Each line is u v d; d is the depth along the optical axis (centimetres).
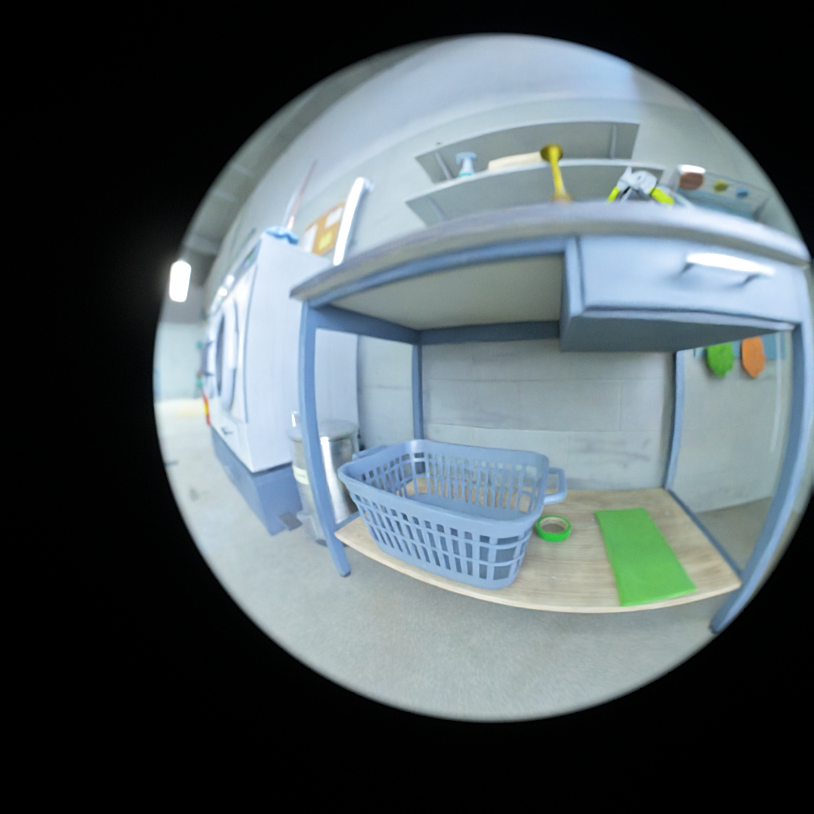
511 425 89.4
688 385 68.9
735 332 26.4
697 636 17.5
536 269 39.1
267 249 51.7
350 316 57.7
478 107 91.4
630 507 59.5
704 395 66.6
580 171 59.5
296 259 65.6
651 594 25.2
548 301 57.9
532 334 80.4
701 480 65.8
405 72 119.8
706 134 49.9
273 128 152.0
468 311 68.4
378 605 37.8
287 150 219.5
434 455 69.1
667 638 21.2
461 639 31.5
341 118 149.7
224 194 204.5
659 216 19.8
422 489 79.0
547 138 66.9
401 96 115.2
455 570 35.1
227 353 47.5
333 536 44.9
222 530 37.1
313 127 185.1
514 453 61.9
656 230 22.0
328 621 27.5
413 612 38.1
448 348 96.7
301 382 43.4
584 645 27.1
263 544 43.0
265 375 58.2
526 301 58.6
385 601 39.8
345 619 30.1
